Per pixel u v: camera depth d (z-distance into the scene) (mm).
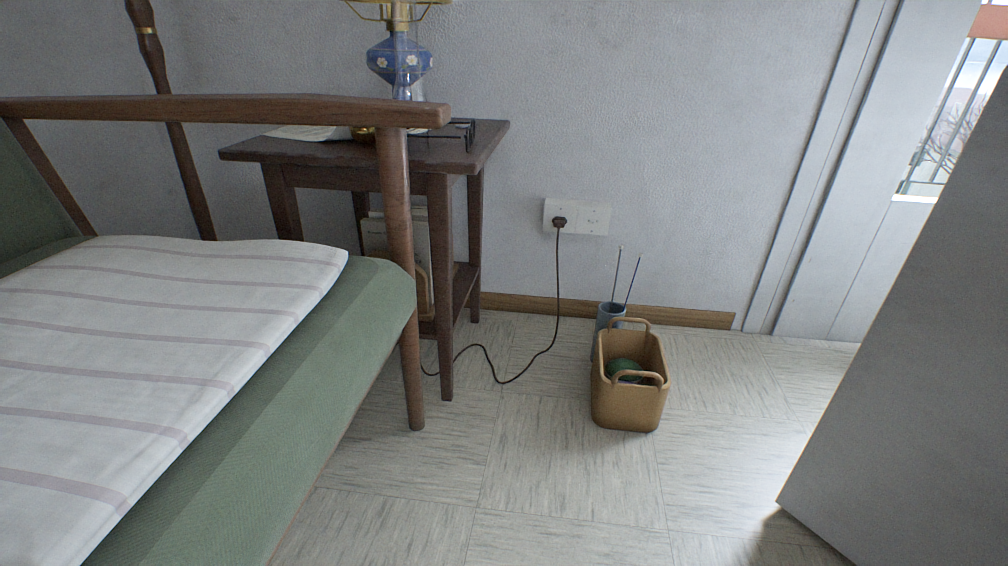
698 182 1112
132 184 1147
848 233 1104
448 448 913
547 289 1311
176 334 477
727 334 1287
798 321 1241
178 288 560
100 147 1055
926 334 560
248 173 1235
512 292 1330
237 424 398
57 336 466
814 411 1031
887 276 1147
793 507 775
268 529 368
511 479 855
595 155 1108
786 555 740
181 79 1126
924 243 539
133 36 1086
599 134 1082
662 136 1068
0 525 279
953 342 539
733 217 1146
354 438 927
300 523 764
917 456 601
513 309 1349
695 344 1242
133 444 343
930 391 571
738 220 1148
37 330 471
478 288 1238
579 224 1153
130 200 1146
